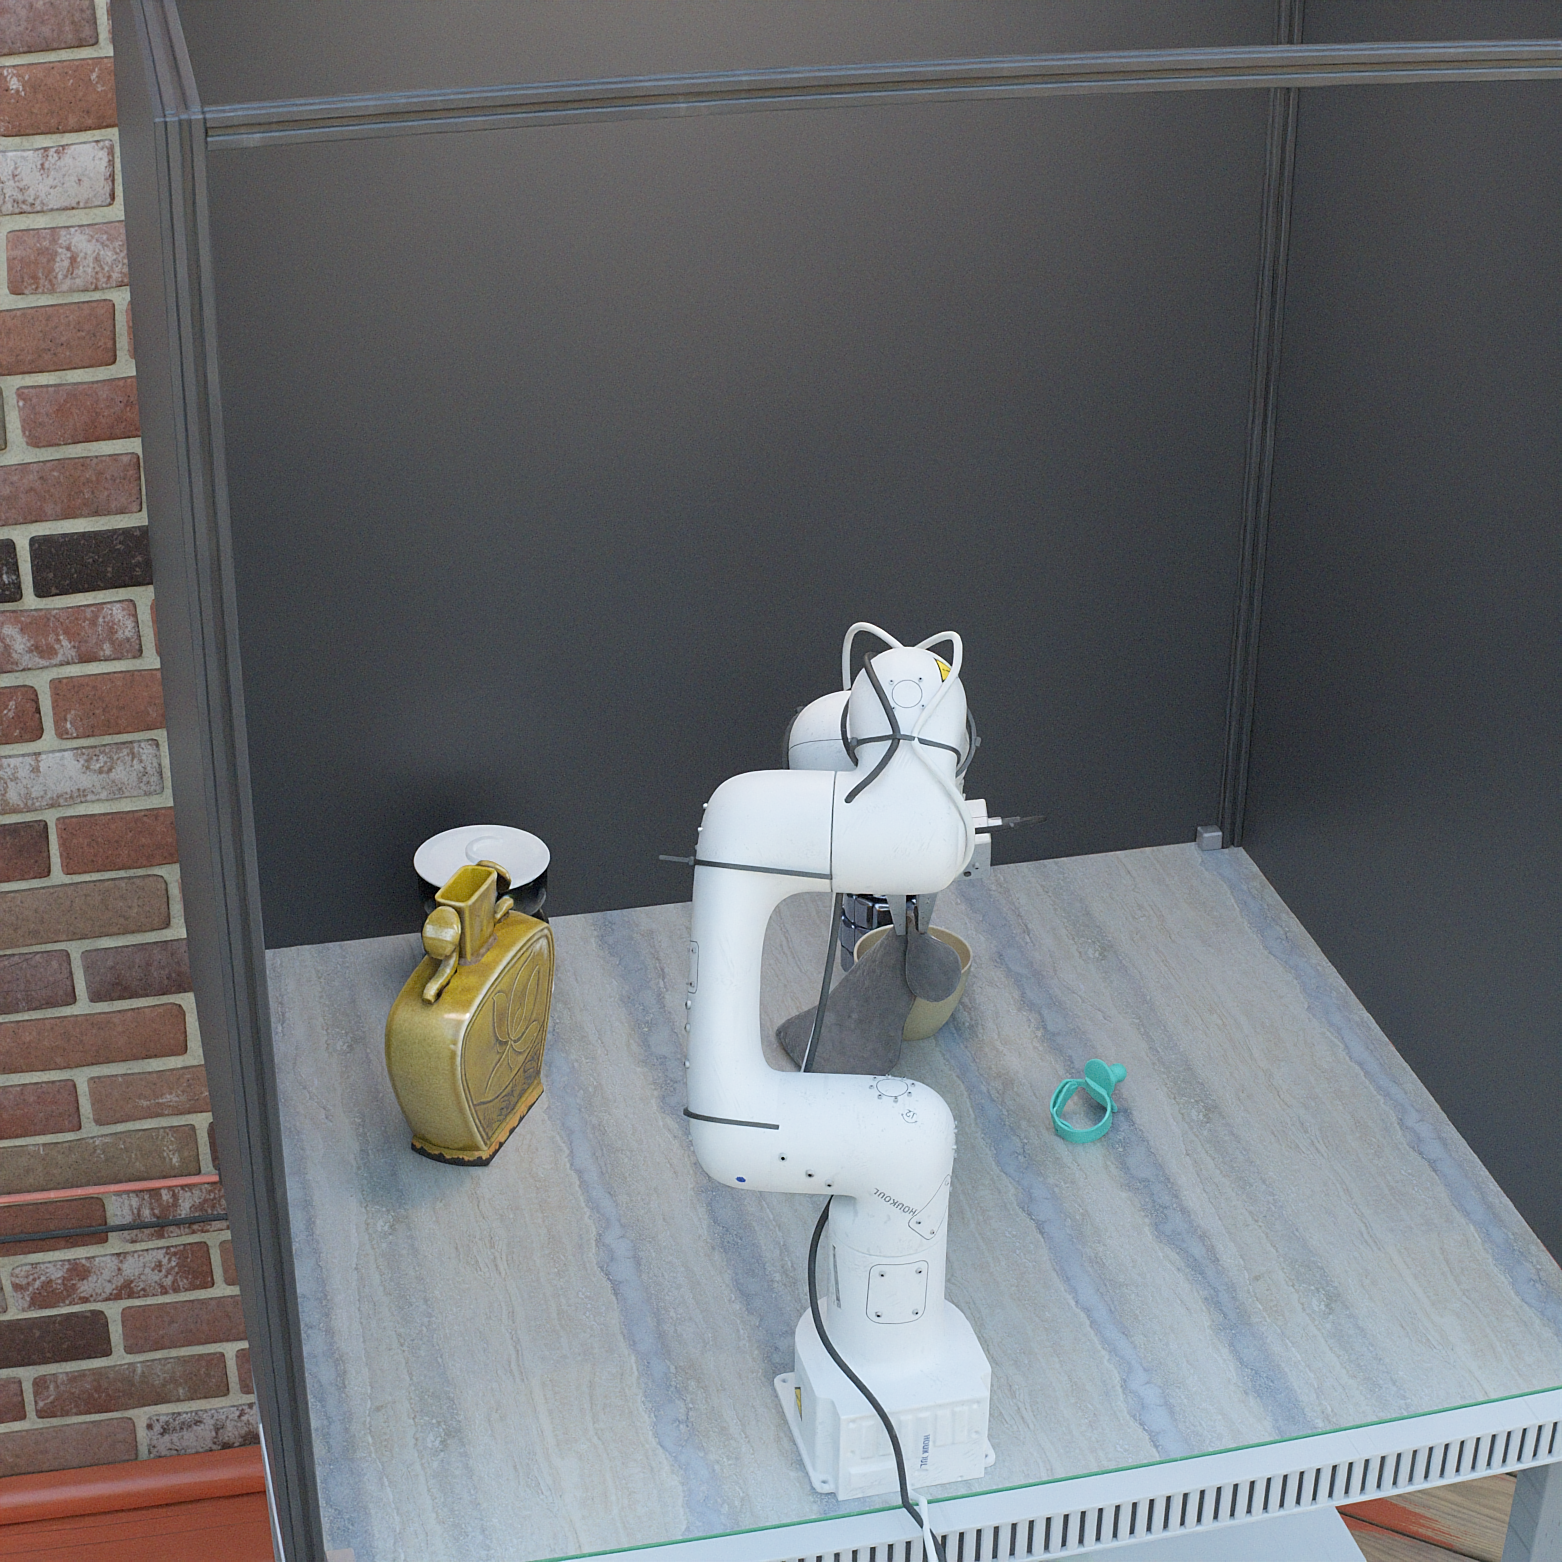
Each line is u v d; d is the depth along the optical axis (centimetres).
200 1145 296.8
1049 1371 220.1
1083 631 276.9
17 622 267.0
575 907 277.1
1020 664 276.9
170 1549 305.4
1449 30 226.2
